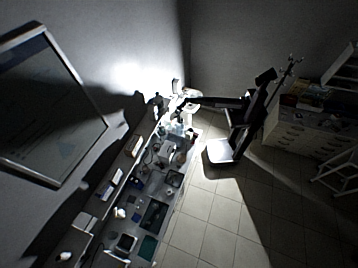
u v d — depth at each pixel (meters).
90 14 0.891
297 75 2.477
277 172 2.888
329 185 2.559
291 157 3.056
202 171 2.902
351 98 2.484
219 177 2.838
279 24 2.074
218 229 2.388
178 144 2.199
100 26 0.968
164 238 2.326
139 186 1.766
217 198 2.637
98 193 1.206
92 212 1.251
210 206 2.568
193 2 2.206
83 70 0.940
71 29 0.819
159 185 1.881
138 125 1.734
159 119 1.781
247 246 2.273
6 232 0.810
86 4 0.857
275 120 2.731
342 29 1.926
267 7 1.988
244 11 2.091
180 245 2.278
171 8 1.719
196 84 3.289
